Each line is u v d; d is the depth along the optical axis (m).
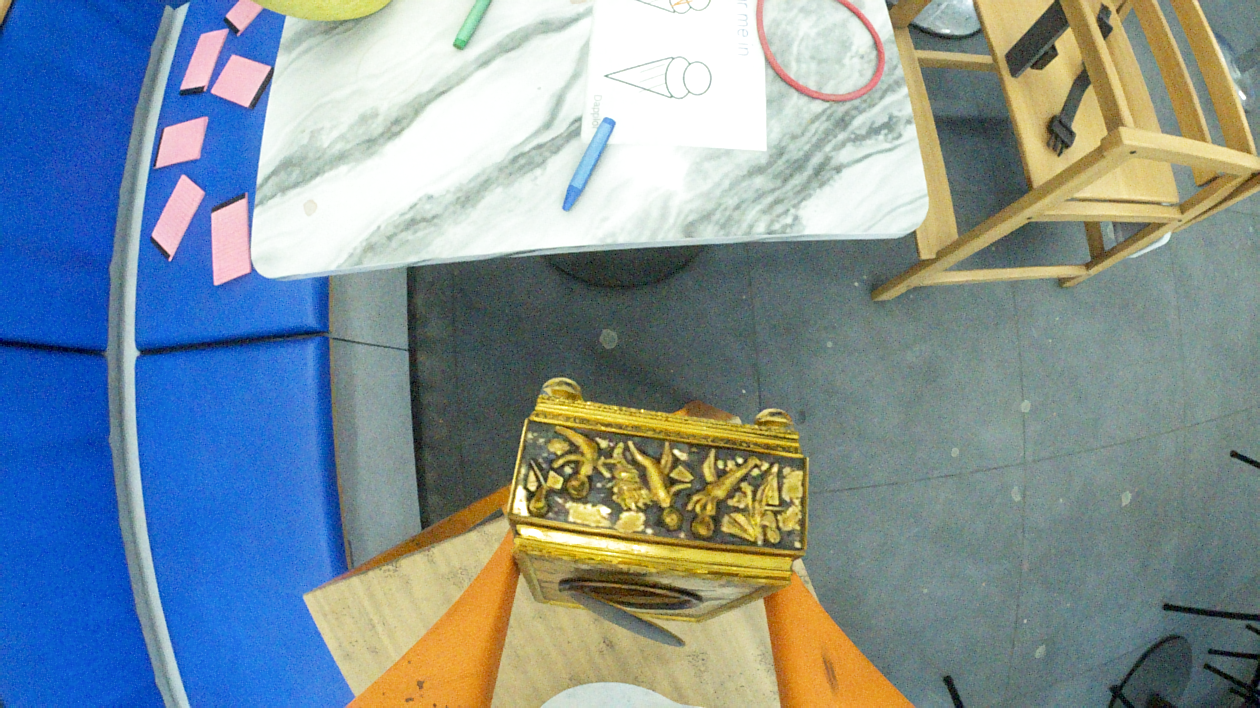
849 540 1.146
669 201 0.466
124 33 0.711
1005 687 1.085
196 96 0.817
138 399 0.791
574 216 0.471
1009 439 1.131
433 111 0.487
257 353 0.775
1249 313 1.073
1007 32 0.669
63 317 0.654
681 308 1.202
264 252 0.491
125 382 0.832
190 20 0.841
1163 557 1.063
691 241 0.471
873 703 0.107
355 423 0.909
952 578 1.121
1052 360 1.133
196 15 0.840
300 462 0.757
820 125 0.462
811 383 1.173
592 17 0.482
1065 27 0.512
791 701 0.114
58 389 0.635
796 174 0.460
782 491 0.132
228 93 0.801
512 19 0.488
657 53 0.475
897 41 0.931
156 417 0.783
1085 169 0.526
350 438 0.888
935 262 0.909
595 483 0.130
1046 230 1.152
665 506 0.128
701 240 0.469
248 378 0.772
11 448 0.514
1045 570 1.100
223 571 0.754
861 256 1.182
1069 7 0.483
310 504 0.752
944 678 1.097
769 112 0.465
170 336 0.792
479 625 0.132
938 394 1.151
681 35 0.475
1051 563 1.100
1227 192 0.520
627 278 1.192
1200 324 1.095
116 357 0.832
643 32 0.477
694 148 0.468
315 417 0.765
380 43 0.497
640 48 0.477
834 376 1.171
